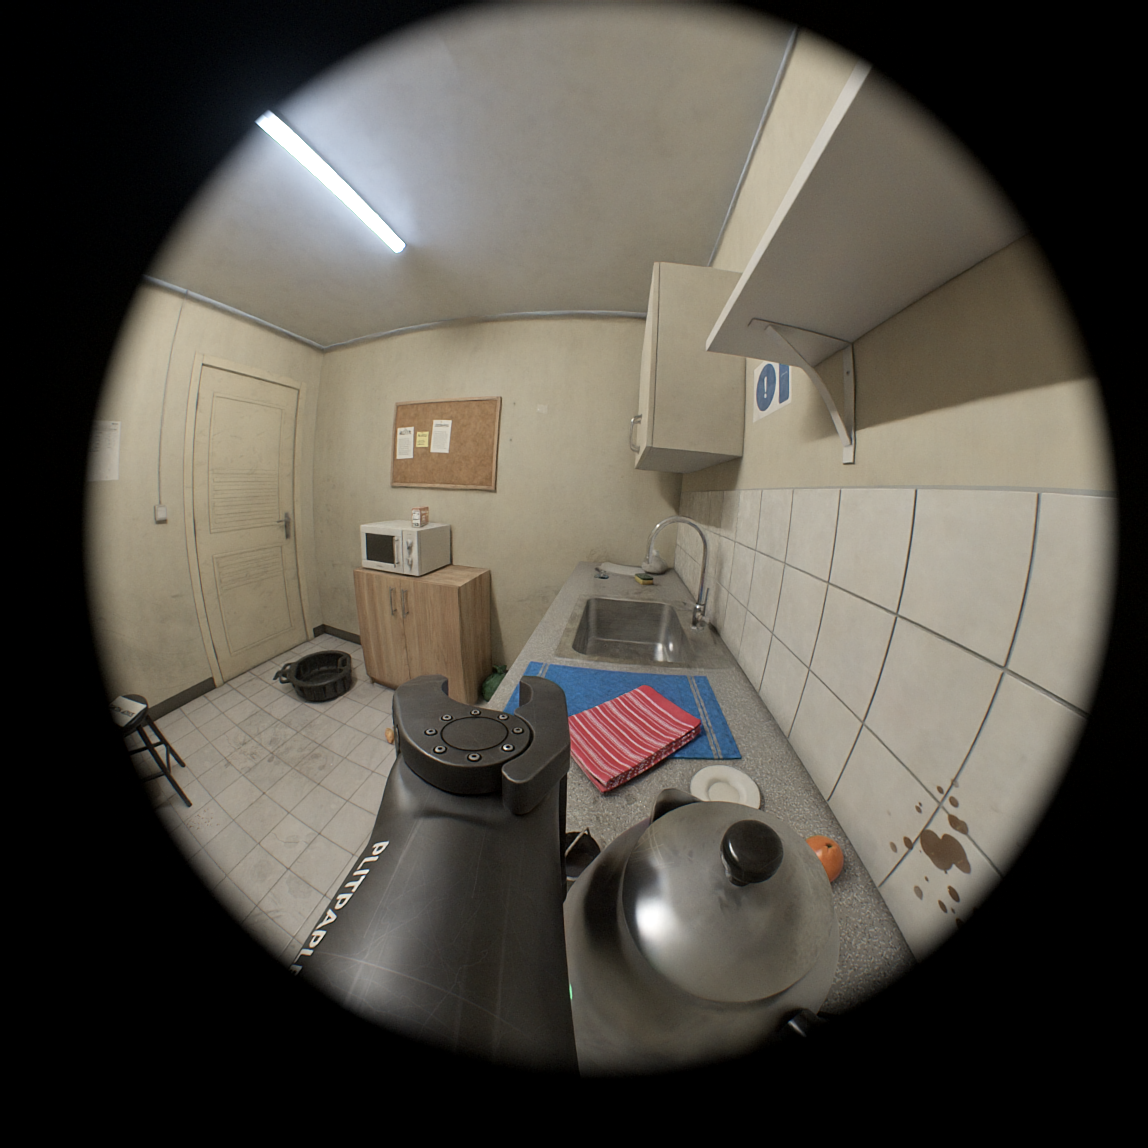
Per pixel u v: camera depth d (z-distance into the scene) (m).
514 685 0.617
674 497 1.811
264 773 0.786
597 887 0.091
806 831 0.279
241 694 1.148
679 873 0.078
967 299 0.153
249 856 0.419
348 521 2.002
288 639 1.762
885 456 0.317
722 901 0.065
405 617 1.538
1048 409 0.095
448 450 1.862
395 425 1.870
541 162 0.696
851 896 0.172
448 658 1.585
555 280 1.415
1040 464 0.110
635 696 0.581
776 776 0.385
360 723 1.338
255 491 1.472
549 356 1.765
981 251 0.109
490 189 0.797
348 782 0.961
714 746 0.462
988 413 0.160
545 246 1.148
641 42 0.278
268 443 1.533
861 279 0.230
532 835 0.069
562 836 0.106
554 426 1.814
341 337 1.773
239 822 0.510
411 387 1.848
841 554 0.398
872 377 0.329
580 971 0.059
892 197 0.120
